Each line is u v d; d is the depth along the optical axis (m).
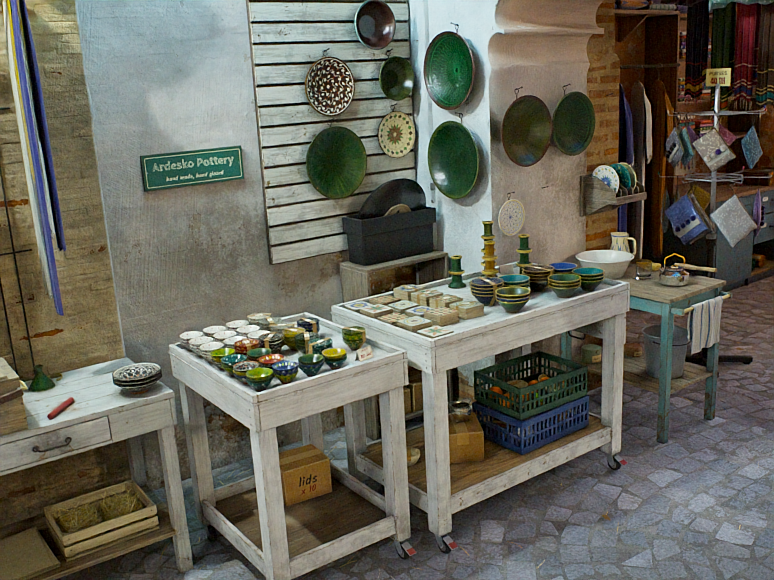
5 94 2.834
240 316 3.727
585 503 3.311
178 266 3.504
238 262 3.671
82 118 3.002
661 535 3.051
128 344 3.436
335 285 4.009
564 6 3.726
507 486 3.160
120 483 3.102
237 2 3.448
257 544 2.882
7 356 3.002
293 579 2.910
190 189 3.477
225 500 3.205
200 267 3.566
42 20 2.859
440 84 3.847
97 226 3.117
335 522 3.002
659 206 5.730
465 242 3.971
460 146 3.842
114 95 3.217
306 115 3.690
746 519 3.116
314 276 3.925
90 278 3.130
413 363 2.868
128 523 2.903
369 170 3.950
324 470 3.189
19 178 2.906
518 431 3.357
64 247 2.805
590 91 4.045
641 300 3.735
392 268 4.203
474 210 3.874
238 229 3.644
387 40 3.792
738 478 3.429
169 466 2.869
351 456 3.401
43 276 2.957
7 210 2.890
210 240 3.570
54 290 2.846
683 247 6.106
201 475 3.099
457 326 2.976
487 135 3.711
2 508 3.081
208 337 2.943
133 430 2.751
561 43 3.853
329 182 3.804
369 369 2.713
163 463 2.883
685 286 3.776
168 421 2.823
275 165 3.656
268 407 2.504
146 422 2.775
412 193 3.899
